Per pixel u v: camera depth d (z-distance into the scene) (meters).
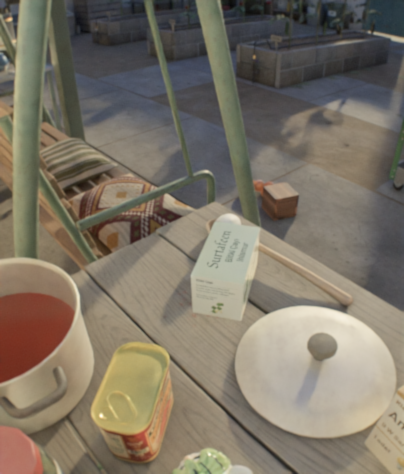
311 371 0.450
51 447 0.394
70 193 1.464
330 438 0.404
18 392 0.355
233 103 0.857
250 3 8.997
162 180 2.358
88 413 0.430
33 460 0.271
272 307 0.565
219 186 2.298
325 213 2.074
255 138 2.854
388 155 2.659
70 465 0.379
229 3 9.412
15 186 0.631
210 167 2.487
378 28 6.995
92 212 1.220
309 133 2.941
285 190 2.009
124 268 0.634
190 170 1.085
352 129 3.027
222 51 0.769
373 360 0.464
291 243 1.872
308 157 2.609
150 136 2.889
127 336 0.524
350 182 2.342
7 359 0.424
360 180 2.366
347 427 0.402
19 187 0.628
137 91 3.803
